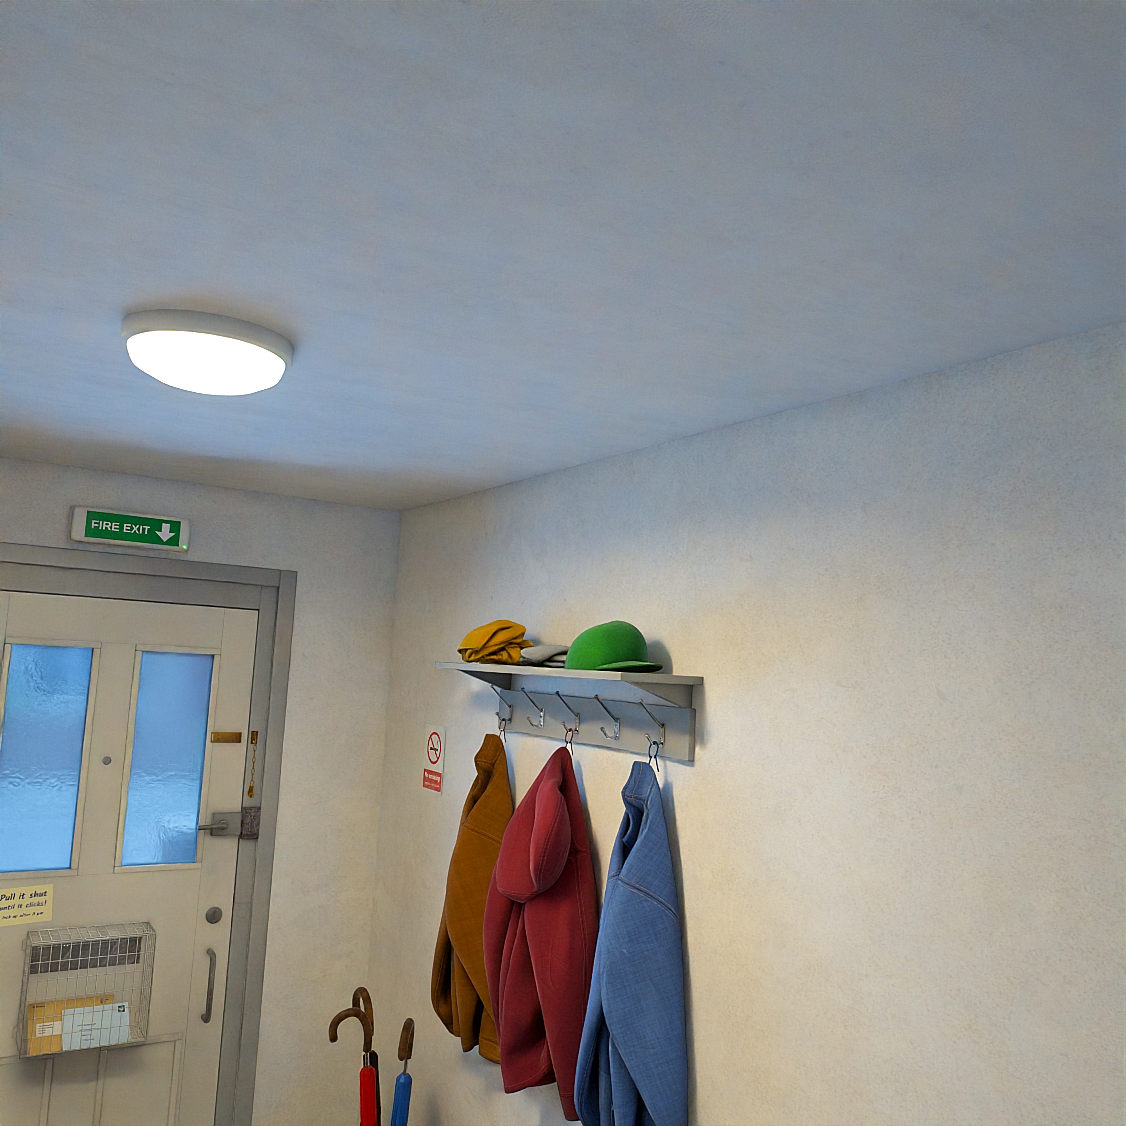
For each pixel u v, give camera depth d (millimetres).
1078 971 1364
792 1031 1787
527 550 2786
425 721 3244
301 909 3328
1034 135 948
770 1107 1813
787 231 1180
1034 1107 1397
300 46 873
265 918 3249
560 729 2512
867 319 1450
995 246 1189
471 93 930
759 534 1992
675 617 2193
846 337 1531
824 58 849
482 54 870
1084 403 1440
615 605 2394
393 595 3568
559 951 2240
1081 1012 1355
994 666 1520
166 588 3162
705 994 1989
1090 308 1363
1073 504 1439
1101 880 1350
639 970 1997
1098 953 1344
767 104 921
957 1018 1512
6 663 2911
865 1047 1650
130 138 1048
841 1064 1688
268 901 3258
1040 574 1471
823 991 1736
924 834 1595
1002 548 1529
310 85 932
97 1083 2972
